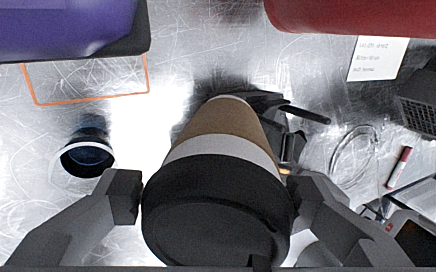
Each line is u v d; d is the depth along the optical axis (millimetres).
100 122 276
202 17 277
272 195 81
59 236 68
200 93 314
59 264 62
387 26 153
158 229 90
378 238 77
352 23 172
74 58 59
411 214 325
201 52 293
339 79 414
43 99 244
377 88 470
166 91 294
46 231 69
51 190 283
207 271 56
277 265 89
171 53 278
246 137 103
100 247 345
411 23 139
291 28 238
